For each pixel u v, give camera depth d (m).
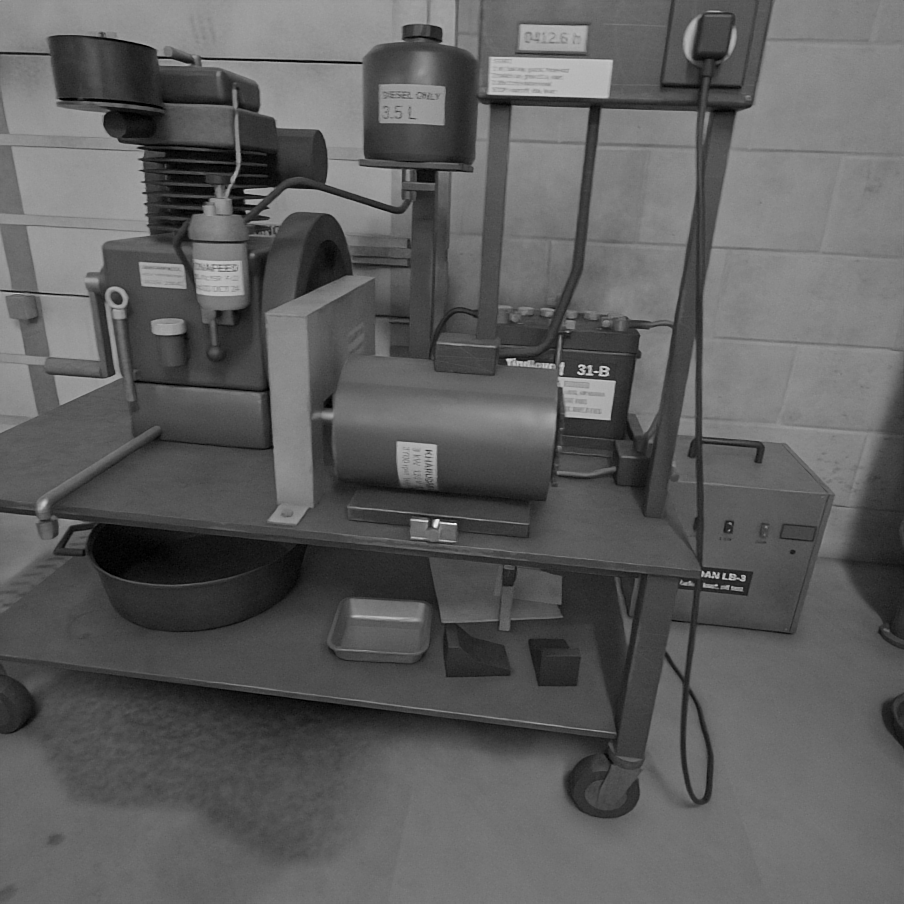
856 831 0.988
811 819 1.003
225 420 1.076
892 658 1.366
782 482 1.334
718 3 0.667
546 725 0.944
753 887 0.901
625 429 1.148
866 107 1.363
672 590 0.827
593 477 1.033
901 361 1.537
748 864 0.932
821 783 1.066
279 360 0.834
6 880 0.867
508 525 0.851
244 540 1.372
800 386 1.587
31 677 1.211
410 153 0.977
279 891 0.869
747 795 1.039
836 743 1.146
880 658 1.364
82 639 1.070
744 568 1.374
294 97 1.446
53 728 1.104
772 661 1.341
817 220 1.452
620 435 1.150
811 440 1.630
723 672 1.304
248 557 1.312
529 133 1.460
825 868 0.931
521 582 1.270
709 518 1.343
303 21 1.390
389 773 1.049
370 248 1.497
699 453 0.789
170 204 0.995
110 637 1.078
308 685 0.995
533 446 0.814
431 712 0.962
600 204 1.495
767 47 1.348
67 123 1.527
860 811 1.020
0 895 0.849
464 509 0.876
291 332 0.819
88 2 1.429
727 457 1.448
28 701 1.079
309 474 0.888
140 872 0.884
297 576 1.241
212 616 1.087
